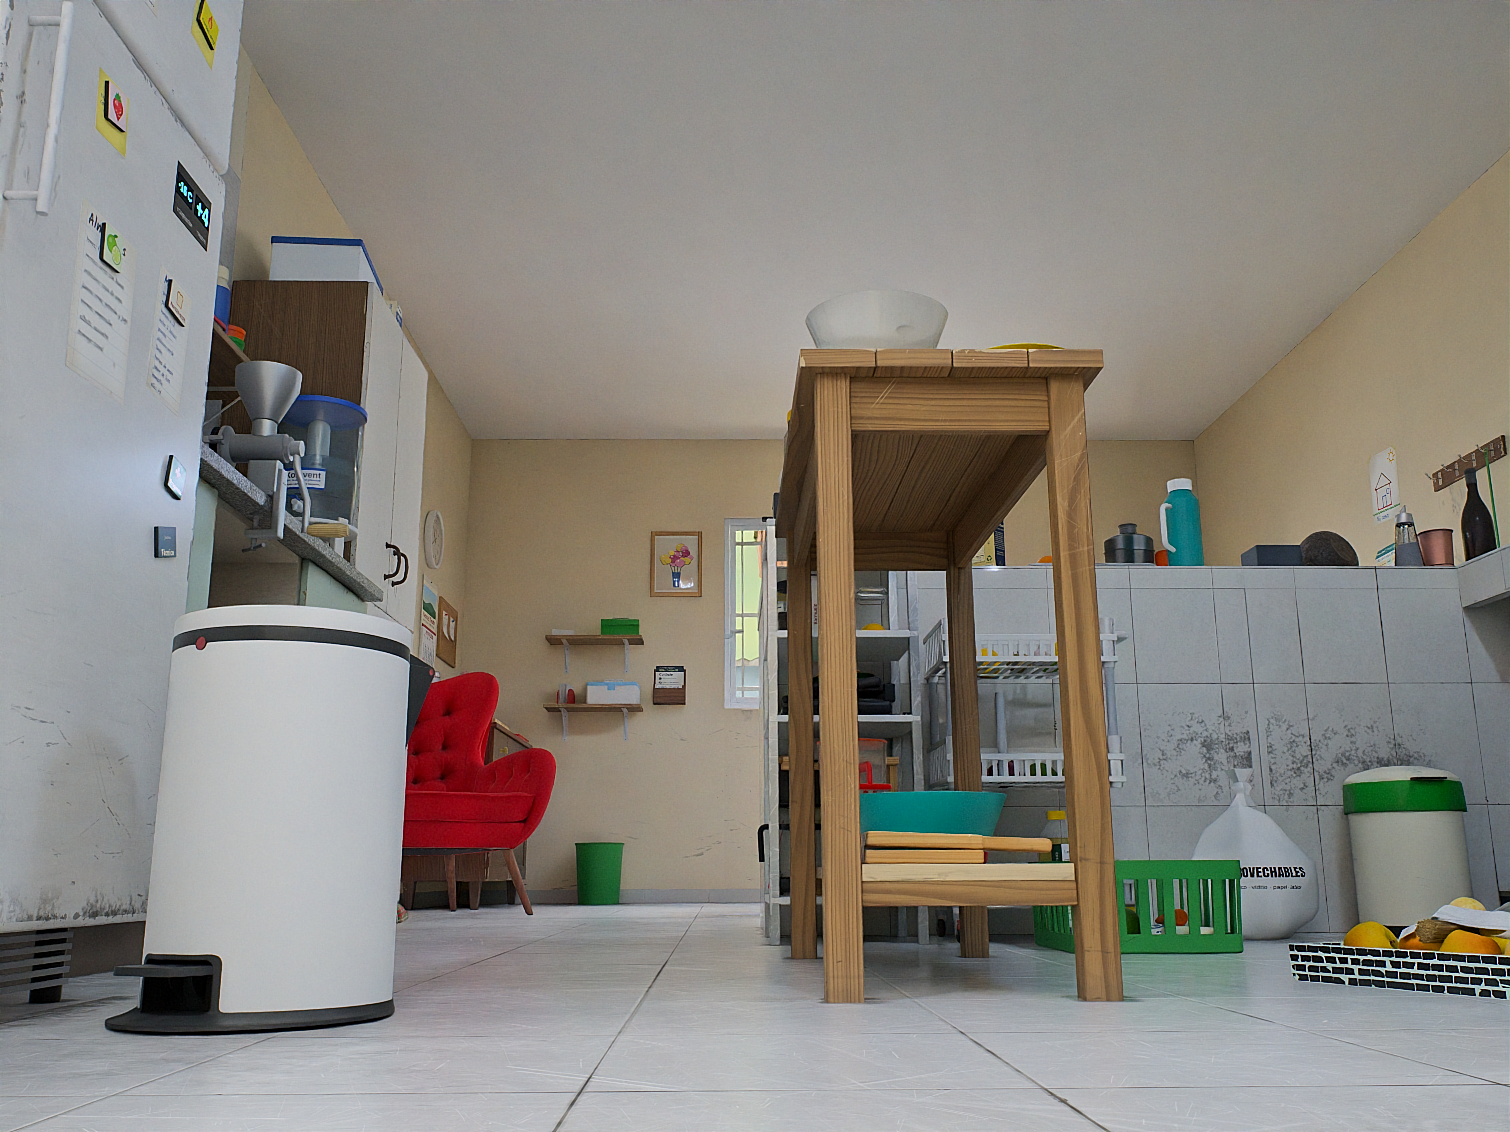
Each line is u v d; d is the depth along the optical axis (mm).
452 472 6718
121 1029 1277
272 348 3666
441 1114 840
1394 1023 1312
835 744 1613
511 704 6901
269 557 2881
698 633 7006
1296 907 2882
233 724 1357
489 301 5494
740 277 5283
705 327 5766
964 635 2472
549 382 6404
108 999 1625
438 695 5499
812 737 2423
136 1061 1086
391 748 1450
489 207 4719
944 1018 1375
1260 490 6396
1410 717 3291
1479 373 4541
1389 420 5155
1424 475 4898
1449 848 2953
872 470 2144
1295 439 6004
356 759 1398
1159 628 3331
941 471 2151
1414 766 3052
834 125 4211
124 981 1906
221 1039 1229
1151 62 3890
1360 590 3363
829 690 1628
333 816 1367
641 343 5937
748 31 3738
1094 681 1637
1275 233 4939
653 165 4444
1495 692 3310
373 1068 1040
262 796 1340
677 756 6856
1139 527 7187
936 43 3796
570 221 4823
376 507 3746
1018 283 5349
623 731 6877
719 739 6880
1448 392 4735
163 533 1670
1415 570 3376
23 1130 794
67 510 1438
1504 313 4395
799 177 4525
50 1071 1033
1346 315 5512
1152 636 3326
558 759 6841
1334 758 3264
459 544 6896
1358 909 3071
